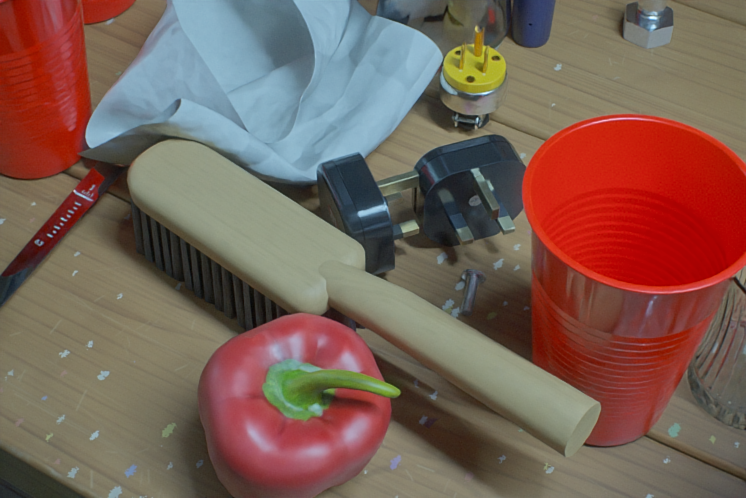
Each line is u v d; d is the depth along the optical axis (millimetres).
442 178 591
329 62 722
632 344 478
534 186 488
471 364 502
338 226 591
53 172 661
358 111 664
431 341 512
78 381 576
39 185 660
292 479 482
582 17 758
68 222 630
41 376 578
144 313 604
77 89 635
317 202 653
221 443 484
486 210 594
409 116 697
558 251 454
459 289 615
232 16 734
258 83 690
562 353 505
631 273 560
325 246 556
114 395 572
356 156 599
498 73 661
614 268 561
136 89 638
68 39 605
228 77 717
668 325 467
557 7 764
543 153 488
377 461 550
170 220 574
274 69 721
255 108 678
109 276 619
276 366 504
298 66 704
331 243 558
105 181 647
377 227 578
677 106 705
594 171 518
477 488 541
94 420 562
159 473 544
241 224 565
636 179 523
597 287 454
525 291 614
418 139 685
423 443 556
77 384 575
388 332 524
